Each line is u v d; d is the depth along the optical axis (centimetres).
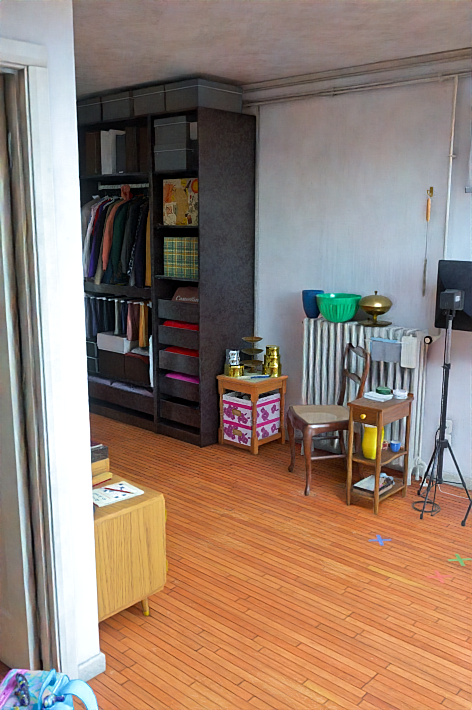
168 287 516.7
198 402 532.7
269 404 495.7
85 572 240.7
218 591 306.4
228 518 381.1
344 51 390.5
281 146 481.1
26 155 203.5
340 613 289.5
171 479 437.7
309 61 416.1
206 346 486.9
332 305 437.2
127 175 511.5
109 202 548.8
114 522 258.8
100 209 546.9
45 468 222.8
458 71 386.4
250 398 498.9
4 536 239.1
